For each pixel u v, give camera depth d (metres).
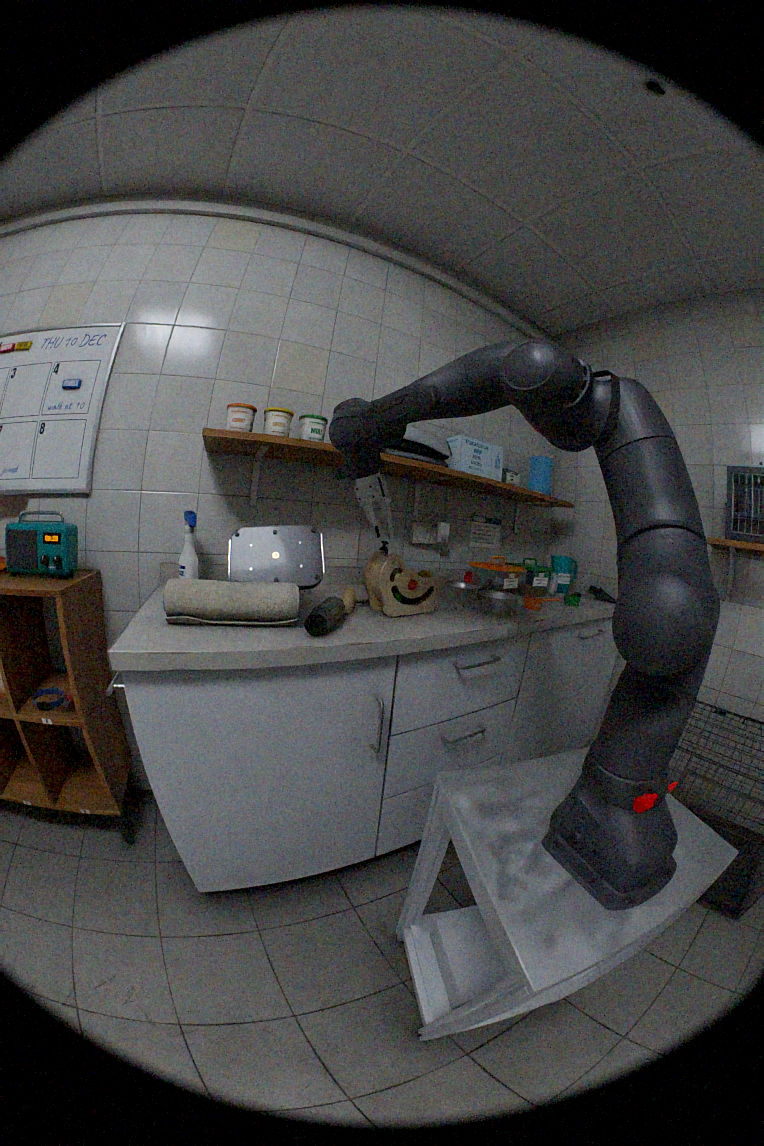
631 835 0.227
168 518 0.916
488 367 0.432
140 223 0.565
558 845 0.301
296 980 0.362
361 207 0.869
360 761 0.709
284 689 0.596
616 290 1.065
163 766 0.484
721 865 0.159
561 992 0.235
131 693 0.450
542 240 0.911
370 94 0.268
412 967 0.388
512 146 0.439
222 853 0.555
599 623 1.203
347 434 0.593
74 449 0.701
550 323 1.559
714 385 0.890
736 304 0.626
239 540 0.745
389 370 1.210
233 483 1.006
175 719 0.494
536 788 0.431
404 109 0.337
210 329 0.857
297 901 0.647
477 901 0.264
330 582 1.207
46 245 0.356
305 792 0.648
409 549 1.376
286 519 1.114
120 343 0.709
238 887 0.581
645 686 0.297
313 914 0.608
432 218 0.912
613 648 1.344
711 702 0.939
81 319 0.597
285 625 0.674
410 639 0.699
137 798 0.864
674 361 1.047
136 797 0.862
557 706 1.135
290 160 0.560
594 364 1.475
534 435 1.679
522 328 1.514
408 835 0.849
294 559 0.764
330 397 1.117
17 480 0.597
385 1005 0.310
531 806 0.391
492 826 0.358
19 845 0.332
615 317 1.279
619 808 0.258
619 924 0.154
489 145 0.459
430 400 0.491
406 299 1.187
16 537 0.522
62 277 0.480
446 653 0.783
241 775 0.568
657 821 0.227
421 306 1.227
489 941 0.401
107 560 0.826
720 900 0.306
